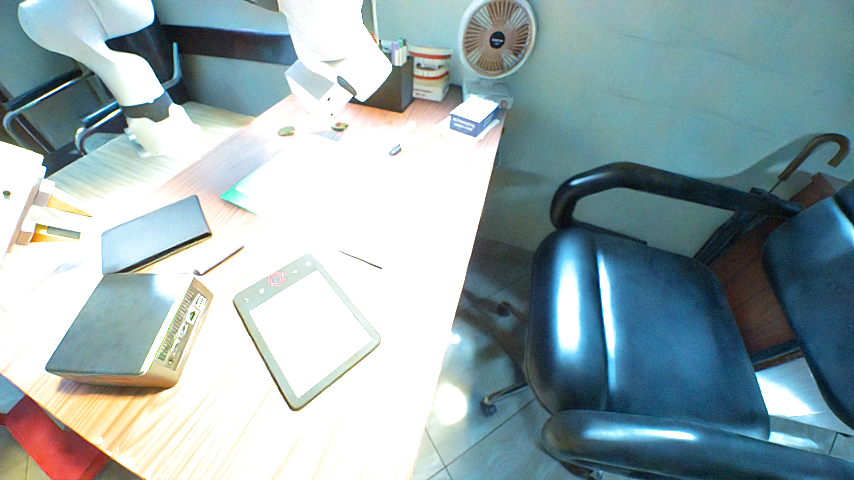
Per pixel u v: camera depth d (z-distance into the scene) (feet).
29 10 1.379
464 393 3.102
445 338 1.044
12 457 2.314
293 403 0.854
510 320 3.700
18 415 2.196
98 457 2.139
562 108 2.519
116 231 1.217
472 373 3.246
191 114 2.883
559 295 2.004
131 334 0.817
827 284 1.404
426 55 2.095
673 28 1.846
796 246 1.634
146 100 2.097
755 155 2.245
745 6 1.613
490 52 2.132
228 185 1.533
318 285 1.135
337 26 0.898
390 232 1.347
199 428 0.809
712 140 2.289
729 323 1.875
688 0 1.705
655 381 1.603
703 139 2.309
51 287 1.066
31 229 0.904
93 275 1.119
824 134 1.915
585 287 2.015
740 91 1.965
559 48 2.180
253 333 0.987
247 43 2.874
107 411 0.809
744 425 1.446
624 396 1.558
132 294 0.903
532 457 2.732
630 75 2.156
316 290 1.119
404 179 1.620
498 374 3.251
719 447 0.928
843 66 1.605
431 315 1.101
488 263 4.285
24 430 2.130
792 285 1.600
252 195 1.465
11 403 2.618
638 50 2.017
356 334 1.014
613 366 1.662
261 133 1.896
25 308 0.996
